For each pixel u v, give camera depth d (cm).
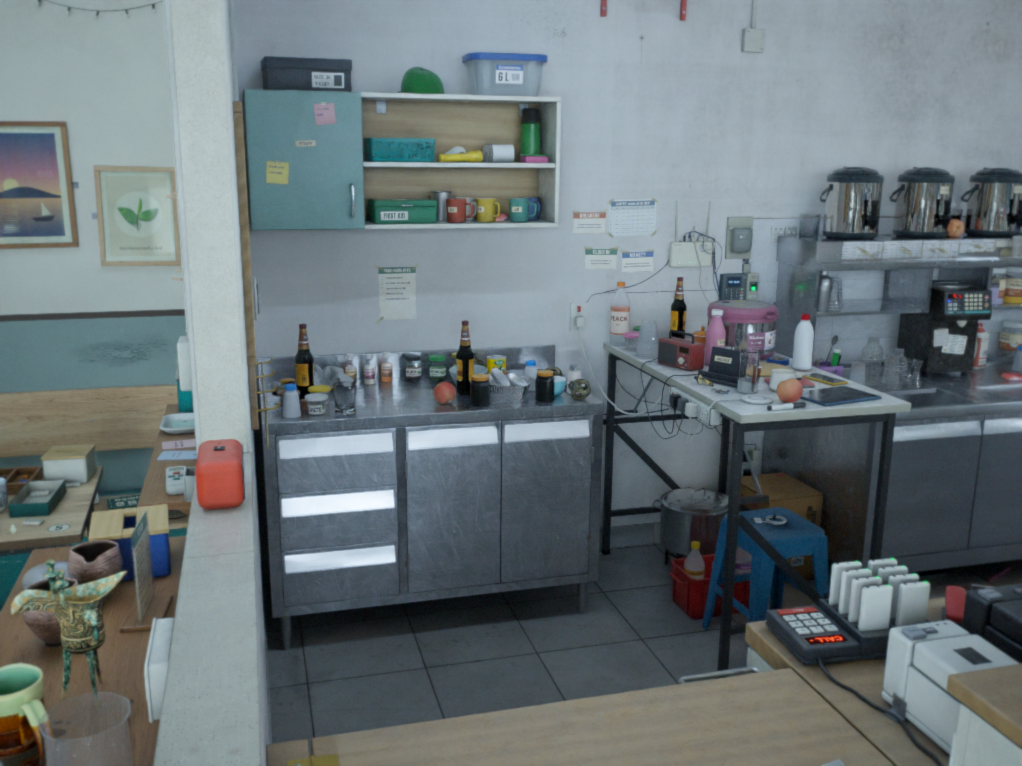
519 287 393.6
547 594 386.0
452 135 371.7
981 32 423.4
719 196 408.0
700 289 415.6
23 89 330.0
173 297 358.6
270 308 368.9
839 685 153.2
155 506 175.8
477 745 137.2
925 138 428.1
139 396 360.4
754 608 328.1
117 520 169.0
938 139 429.9
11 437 351.6
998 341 464.2
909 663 143.0
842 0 402.5
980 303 406.2
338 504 330.4
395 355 382.1
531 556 353.8
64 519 267.6
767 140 408.0
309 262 368.9
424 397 352.3
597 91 383.6
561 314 401.2
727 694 150.8
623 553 426.5
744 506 403.7
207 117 172.4
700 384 333.3
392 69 360.8
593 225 395.8
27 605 121.6
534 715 144.7
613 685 320.3
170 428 263.9
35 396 350.6
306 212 339.9
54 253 344.3
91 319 352.7
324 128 335.0
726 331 371.1
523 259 391.3
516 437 342.0
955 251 408.3
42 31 327.5
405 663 332.9
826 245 391.2
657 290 410.3
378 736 139.1
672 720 143.7
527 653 340.3
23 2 324.1
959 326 415.4
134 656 141.0
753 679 155.2
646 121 391.8
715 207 408.7
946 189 401.3
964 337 417.1
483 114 373.0
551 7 371.2
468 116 371.7
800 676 157.1
